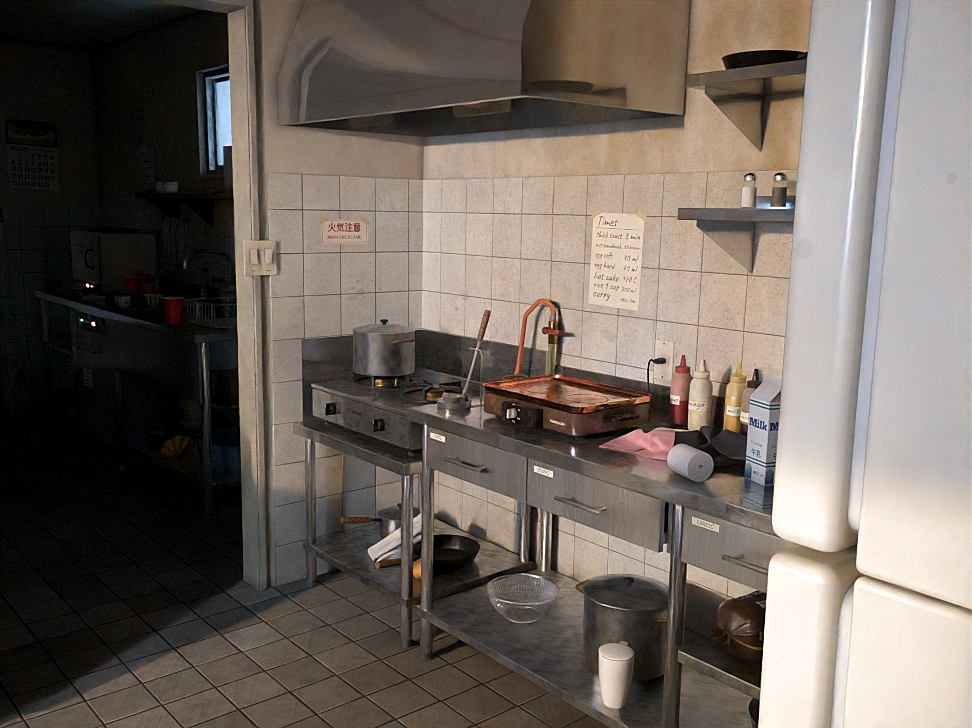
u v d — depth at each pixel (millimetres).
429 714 2597
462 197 3435
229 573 3566
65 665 2849
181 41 5210
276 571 3440
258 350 3257
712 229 2378
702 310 2652
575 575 3159
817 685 623
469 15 2410
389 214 3534
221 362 4614
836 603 614
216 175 4968
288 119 3130
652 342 2803
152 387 5018
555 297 3107
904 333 554
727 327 2592
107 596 3346
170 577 3522
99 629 3091
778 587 637
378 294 3553
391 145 3501
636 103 2512
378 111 2720
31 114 6121
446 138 3481
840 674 621
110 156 6258
